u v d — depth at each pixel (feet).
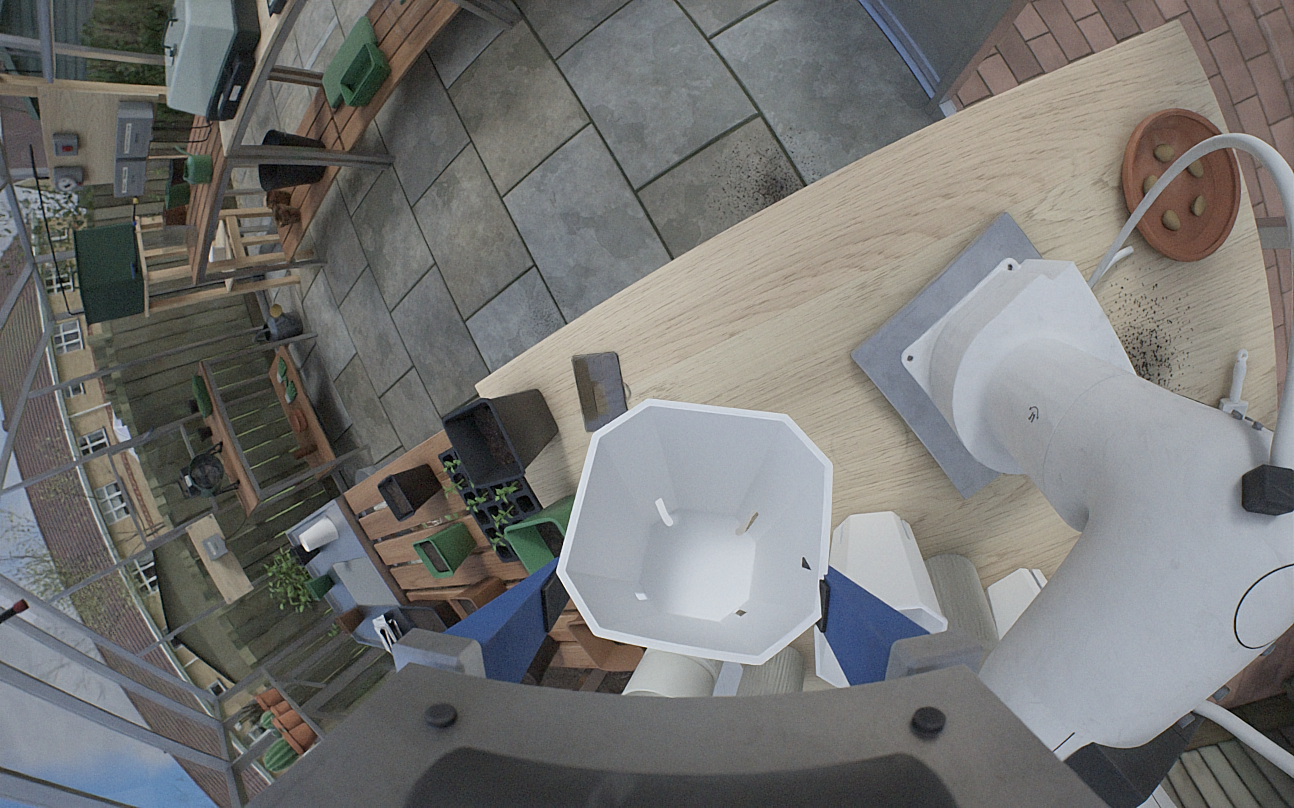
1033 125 0.698
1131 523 0.254
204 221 3.752
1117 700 0.203
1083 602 0.283
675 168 3.897
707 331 1.275
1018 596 0.943
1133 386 0.339
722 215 3.867
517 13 3.859
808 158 3.369
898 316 0.990
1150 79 0.466
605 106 3.945
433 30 3.563
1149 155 0.535
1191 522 0.185
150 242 4.625
